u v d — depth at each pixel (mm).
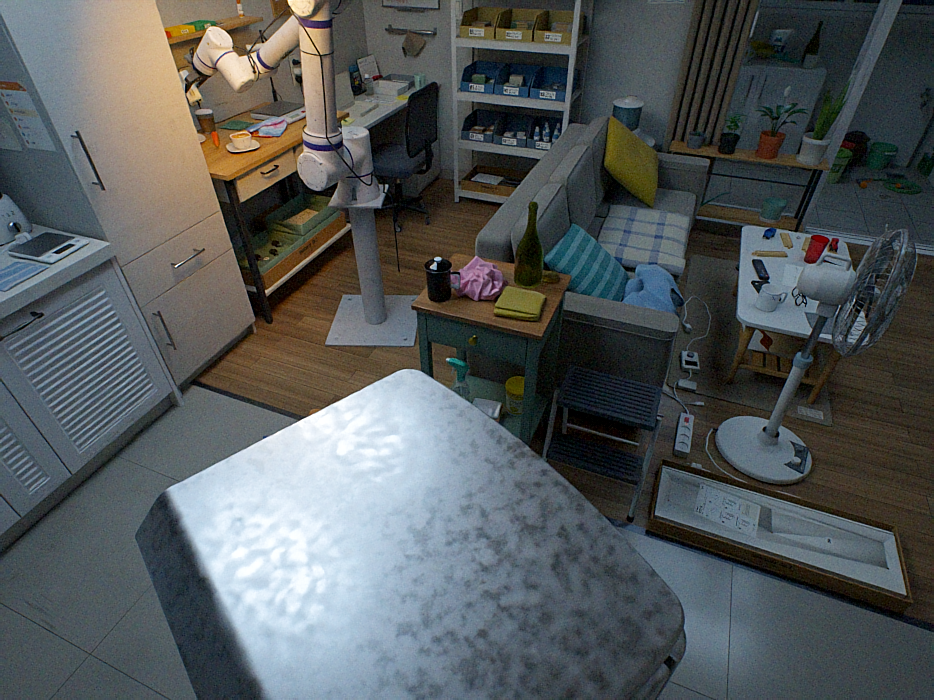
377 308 2867
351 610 791
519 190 2495
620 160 2898
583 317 2034
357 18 3904
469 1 3639
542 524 897
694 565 1868
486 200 4160
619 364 2092
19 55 1612
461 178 4432
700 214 3588
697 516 1956
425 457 1008
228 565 847
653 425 1763
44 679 1612
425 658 740
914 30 4100
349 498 940
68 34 1714
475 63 3774
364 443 1035
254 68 2230
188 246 2338
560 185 2372
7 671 1630
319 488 957
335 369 2671
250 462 1003
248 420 2413
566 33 3212
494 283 1793
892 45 4198
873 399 2476
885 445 2268
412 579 827
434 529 892
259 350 2790
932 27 4053
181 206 2257
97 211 1935
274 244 3148
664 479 2082
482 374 2419
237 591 815
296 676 724
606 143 2975
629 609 789
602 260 2281
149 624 1733
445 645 753
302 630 770
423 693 707
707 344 2784
